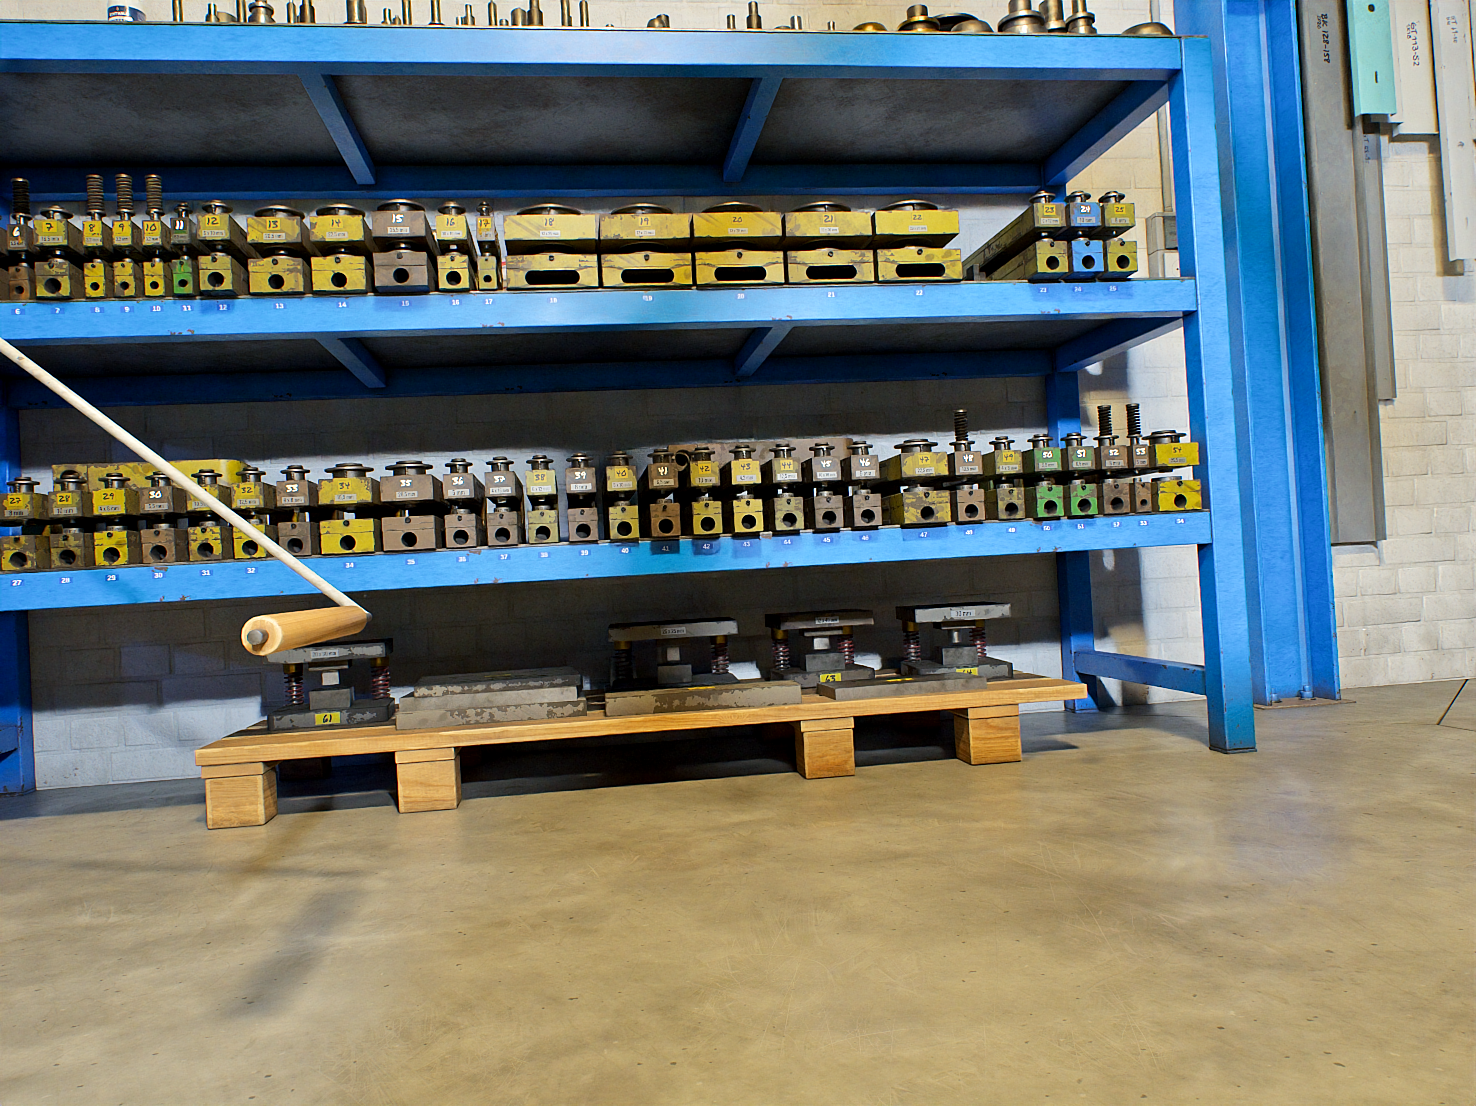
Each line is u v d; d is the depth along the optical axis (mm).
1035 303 2030
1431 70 2868
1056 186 2707
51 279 1787
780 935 1183
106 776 2436
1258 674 2621
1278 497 2718
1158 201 2814
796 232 1960
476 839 1709
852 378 2627
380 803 2042
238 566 1825
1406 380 2903
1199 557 2112
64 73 1979
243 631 880
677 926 1233
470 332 1920
